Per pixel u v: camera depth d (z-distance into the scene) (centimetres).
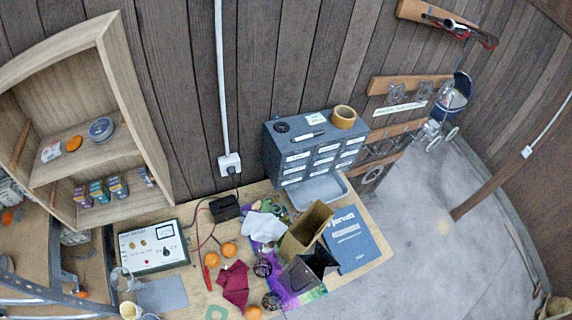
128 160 70.8
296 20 58.2
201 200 103.6
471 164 271.1
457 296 156.6
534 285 147.6
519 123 184.3
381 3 61.0
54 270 40.3
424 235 198.2
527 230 184.7
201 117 74.4
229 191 109.0
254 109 79.6
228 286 79.2
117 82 33.7
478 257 182.0
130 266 74.9
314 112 92.7
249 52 61.2
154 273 80.4
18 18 20.0
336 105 95.6
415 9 63.9
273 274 87.2
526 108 168.7
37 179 37.7
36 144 42.7
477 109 243.5
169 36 47.7
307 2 54.4
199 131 76.8
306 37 64.1
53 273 39.2
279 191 111.9
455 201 227.2
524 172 188.1
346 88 89.5
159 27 44.6
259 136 91.8
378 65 85.3
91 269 72.0
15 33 21.9
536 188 170.6
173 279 80.2
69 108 45.8
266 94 76.4
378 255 92.8
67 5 27.5
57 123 46.3
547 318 97.4
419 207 218.4
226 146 85.5
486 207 225.2
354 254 92.7
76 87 43.1
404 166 251.9
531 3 101.8
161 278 79.7
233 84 67.8
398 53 83.4
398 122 131.8
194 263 86.1
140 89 54.3
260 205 103.8
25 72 20.3
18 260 35.4
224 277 82.2
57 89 39.9
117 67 34.2
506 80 186.1
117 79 33.8
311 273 53.8
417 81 101.1
